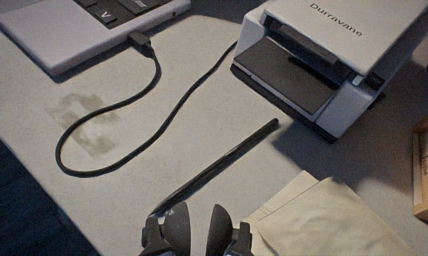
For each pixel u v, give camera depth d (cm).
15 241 91.3
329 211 26.2
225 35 40.9
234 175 29.2
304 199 26.9
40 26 34.2
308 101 26.0
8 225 93.4
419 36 32.9
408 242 28.1
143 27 37.5
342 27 28.4
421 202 30.6
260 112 34.2
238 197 28.0
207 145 30.7
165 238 17.4
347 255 24.7
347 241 25.1
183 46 38.4
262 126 32.5
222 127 32.3
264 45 29.3
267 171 30.1
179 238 16.7
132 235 24.8
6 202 97.0
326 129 31.9
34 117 29.5
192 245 25.1
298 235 25.0
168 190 27.4
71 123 29.7
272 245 23.9
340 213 26.2
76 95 31.7
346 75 26.9
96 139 29.2
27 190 100.0
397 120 36.8
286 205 26.9
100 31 35.2
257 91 36.0
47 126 29.2
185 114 32.5
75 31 34.6
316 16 28.8
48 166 27.0
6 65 32.5
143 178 27.7
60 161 27.1
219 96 34.7
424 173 32.0
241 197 28.1
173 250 15.3
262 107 34.7
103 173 27.4
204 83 35.4
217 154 30.3
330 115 30.4
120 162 27.9
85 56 33.5
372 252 24.8
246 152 30.9
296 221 25.7
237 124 32.8
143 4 38.7
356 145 33.7
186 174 28.5
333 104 29.4
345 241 25.1
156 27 39.6
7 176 101.6
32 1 36.2
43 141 28.3
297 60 28.8
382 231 25.9
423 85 41.3
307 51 26.6
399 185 31.5
